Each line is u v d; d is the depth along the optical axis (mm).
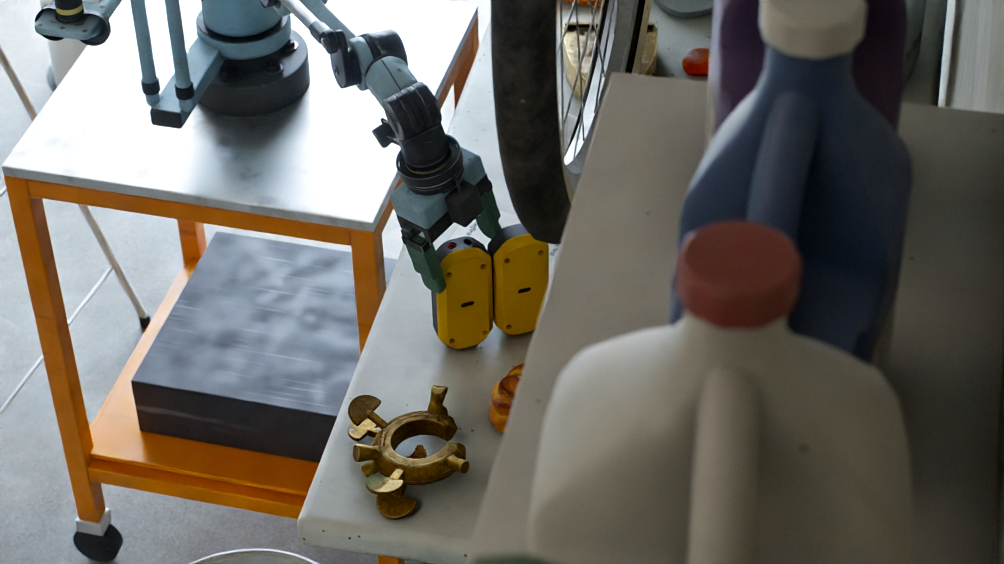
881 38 1107
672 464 803
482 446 2224
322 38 2142
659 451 800
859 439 815
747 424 777
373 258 2554
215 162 2613
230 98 2667
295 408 2876
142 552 3112
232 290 3067
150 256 3633
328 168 2599
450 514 2150
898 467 833
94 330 3490
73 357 2852
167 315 3181
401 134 2106
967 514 1026
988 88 1691
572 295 1156
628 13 1916
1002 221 1197
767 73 935
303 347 2970
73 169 2607
